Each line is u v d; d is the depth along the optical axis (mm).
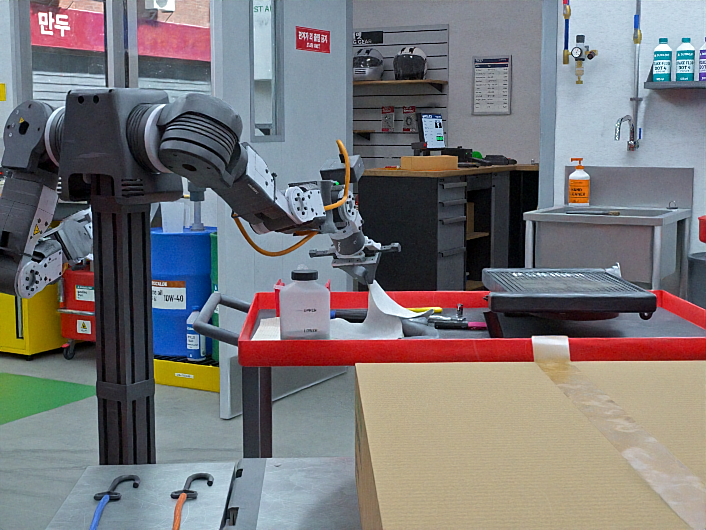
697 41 4406
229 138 1511
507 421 1145
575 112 4675
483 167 7599
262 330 2077
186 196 5371
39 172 1653
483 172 7468
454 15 8506
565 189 4716
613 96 4591
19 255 1631
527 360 1819
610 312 1904
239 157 1558
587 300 1896
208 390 4970
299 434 4271
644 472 974
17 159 1646
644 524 847
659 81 4386
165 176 1595
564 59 4596
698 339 1825
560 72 4688
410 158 7052
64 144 1590
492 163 8151
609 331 2070
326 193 1813
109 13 5857
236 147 1570
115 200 1587
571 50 4655
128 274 1605
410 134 8772
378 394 1262
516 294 1894
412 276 7026
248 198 1608
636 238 4107
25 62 6232
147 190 1559
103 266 1615
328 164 1955
